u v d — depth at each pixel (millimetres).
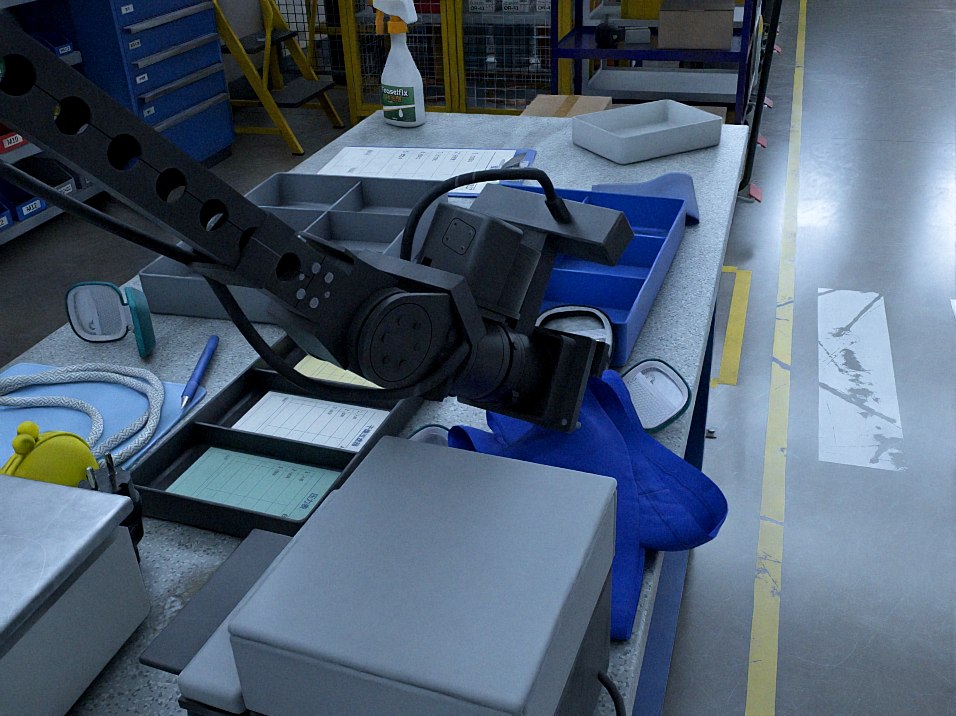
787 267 3267
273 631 440
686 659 1765
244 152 4719
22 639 532
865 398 2521
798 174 4100
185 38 4167
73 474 727
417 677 413
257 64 5656
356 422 860
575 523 499
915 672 1717
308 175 1352
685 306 1048
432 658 422
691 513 725
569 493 521
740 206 3795
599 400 775
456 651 425
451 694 408
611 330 894
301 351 984
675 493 733
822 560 1983
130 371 953
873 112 4893
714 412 2492
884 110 4917
